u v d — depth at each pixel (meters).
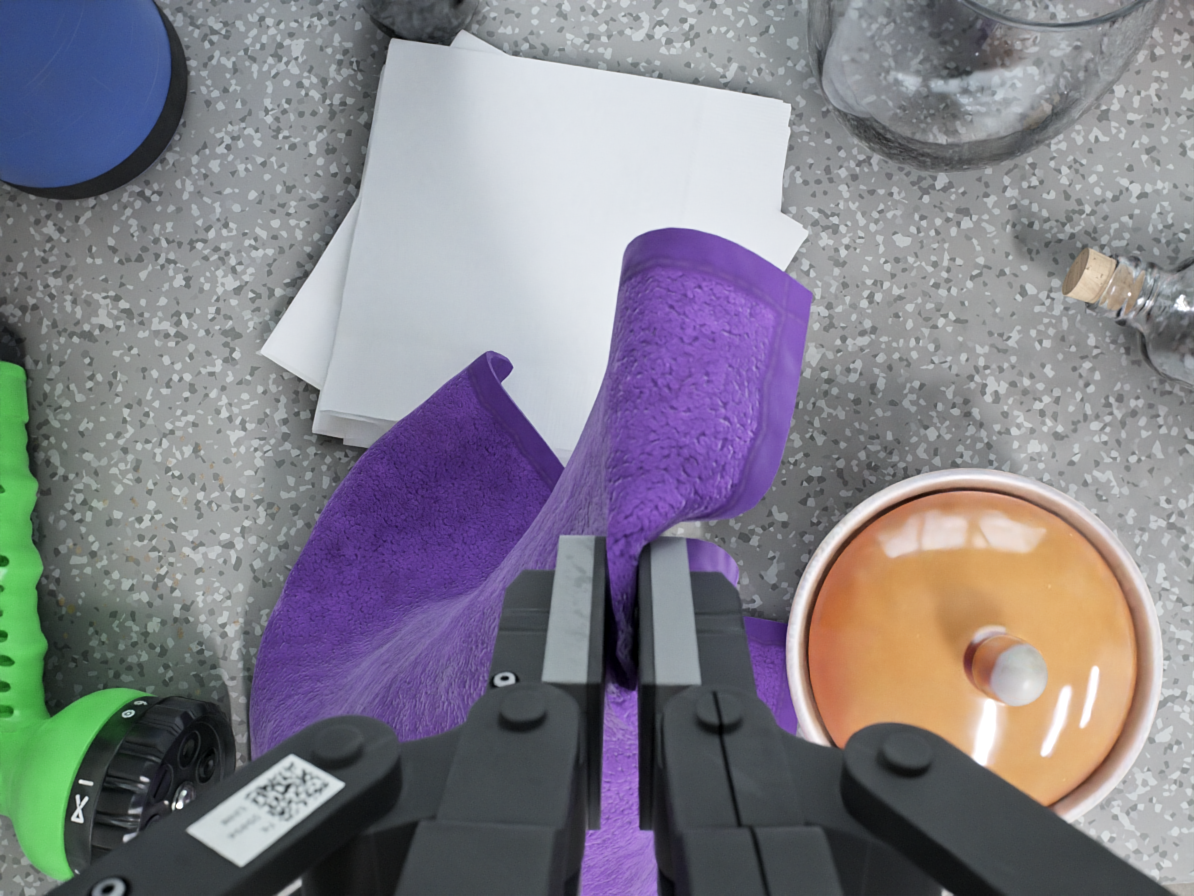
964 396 0.326
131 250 0.333
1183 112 0.331
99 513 0.328
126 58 0.294
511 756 0.103
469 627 0.198
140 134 0.317
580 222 0.320
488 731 0.106
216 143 0.335
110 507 0.328
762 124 0.321
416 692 0.208
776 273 0.162
